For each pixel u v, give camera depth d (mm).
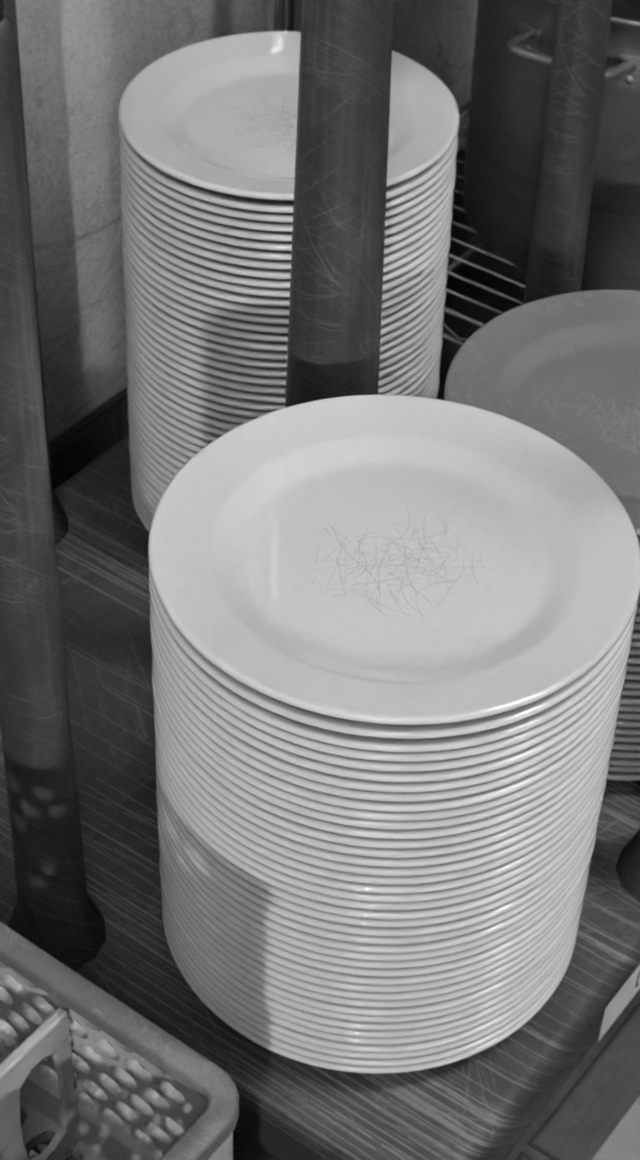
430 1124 1152
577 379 1335
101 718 1392
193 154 1317
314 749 991
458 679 997
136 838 1311
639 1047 1421
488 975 1123
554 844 1084
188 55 1410
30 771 1124
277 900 1079
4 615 1052
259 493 1109
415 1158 1134
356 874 1047
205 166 1299
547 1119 1375
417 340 1393
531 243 1443
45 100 1523
